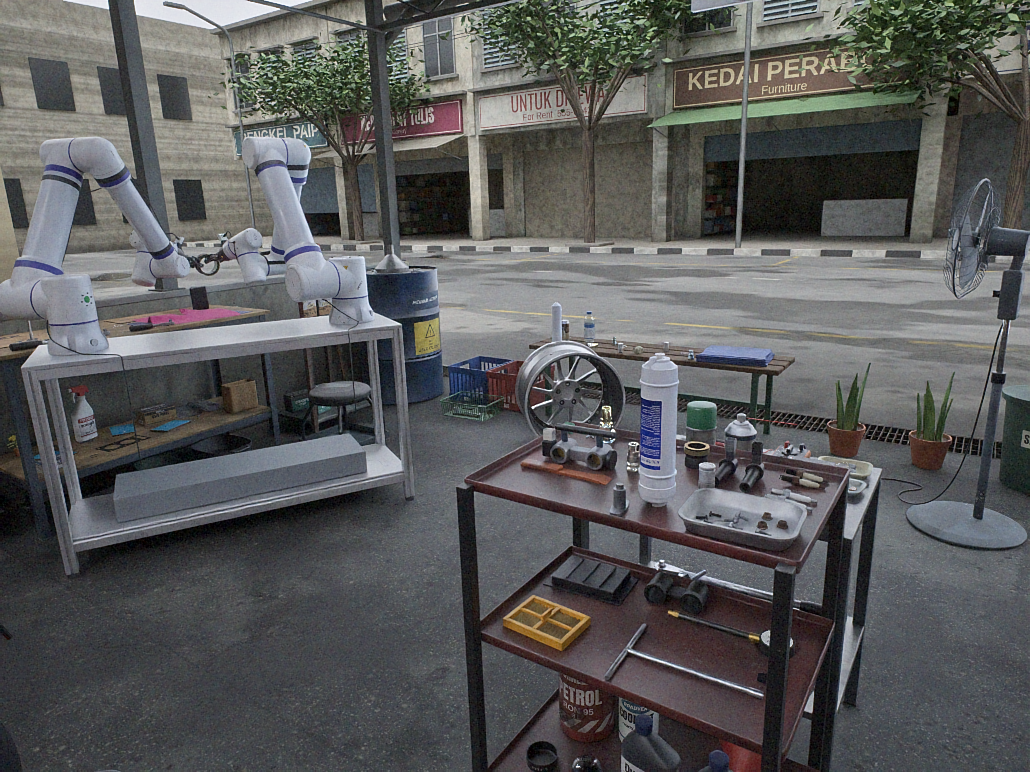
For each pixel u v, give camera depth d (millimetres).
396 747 1728
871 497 1536
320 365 4725
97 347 2595
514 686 1931
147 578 2568
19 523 3067
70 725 1840
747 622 1388
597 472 1342
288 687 1958
